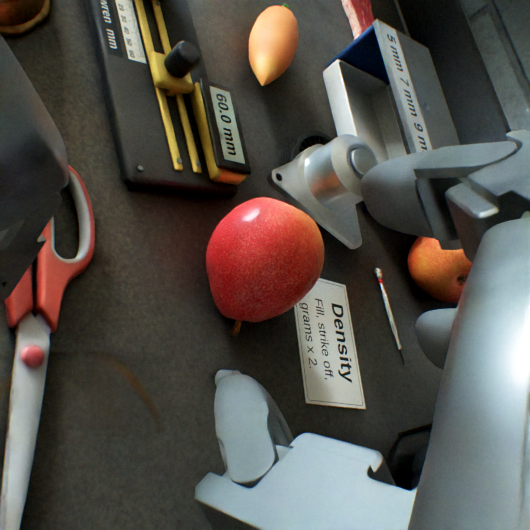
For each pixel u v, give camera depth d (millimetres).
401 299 549
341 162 445
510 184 139
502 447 84
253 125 514
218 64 517
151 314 375
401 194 181
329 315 477
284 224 375
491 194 140
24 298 317
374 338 502
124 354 353
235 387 171
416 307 558
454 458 89
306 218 394
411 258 548
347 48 606
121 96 409
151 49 441
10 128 168
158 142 414
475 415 90
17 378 302
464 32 729
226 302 384
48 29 414
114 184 397
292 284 378
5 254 215
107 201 388
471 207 145
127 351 355
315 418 426
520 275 104
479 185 147
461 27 733
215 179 427
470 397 92
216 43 526
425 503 90
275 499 124
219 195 442
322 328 466
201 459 357
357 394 462
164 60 429
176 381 368
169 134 419
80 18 437
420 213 179
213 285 389
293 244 374
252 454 139
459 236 163
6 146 171
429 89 593
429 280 529
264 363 417
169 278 395
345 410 448
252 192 479
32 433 296
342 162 445
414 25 785
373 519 110
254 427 148
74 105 402
